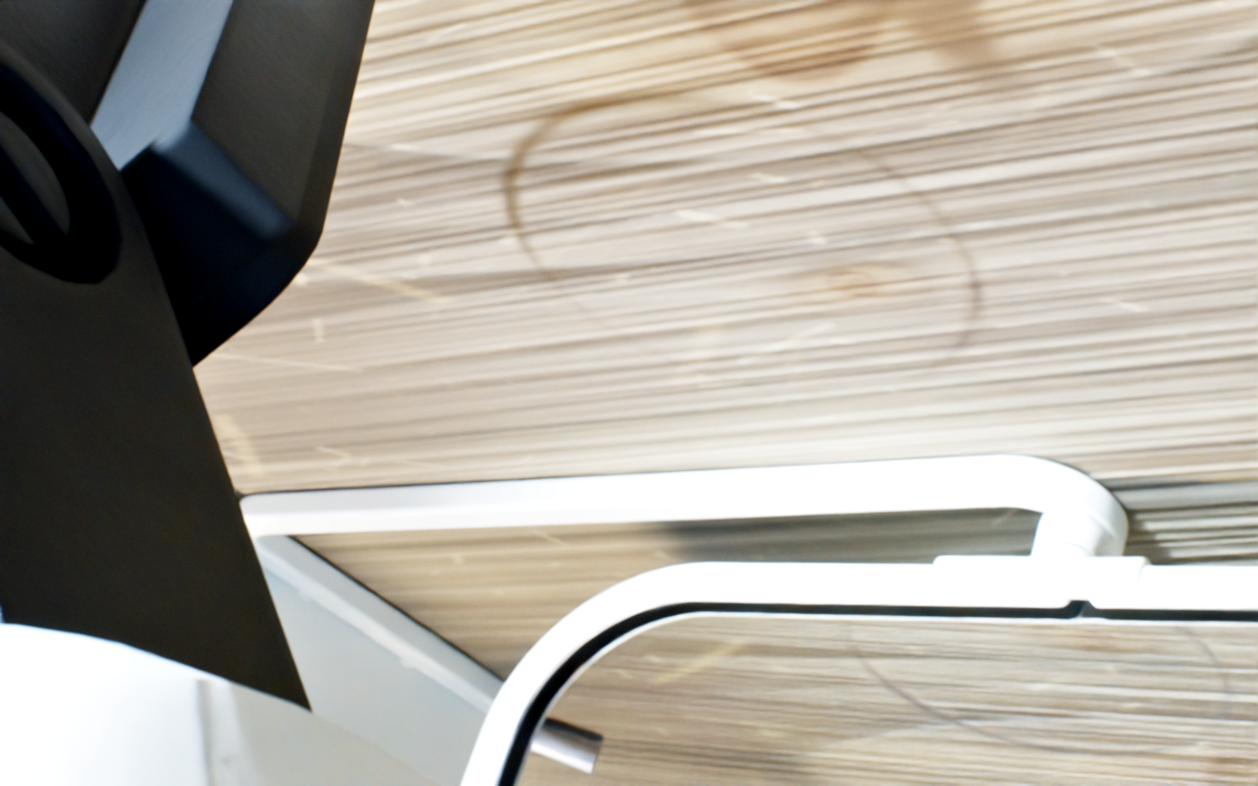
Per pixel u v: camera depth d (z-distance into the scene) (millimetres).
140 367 74
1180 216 343
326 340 442
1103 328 370
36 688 51
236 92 86
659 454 441
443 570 507
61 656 53
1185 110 324
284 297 434
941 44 328
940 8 322
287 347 449
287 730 55
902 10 324
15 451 66
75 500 67
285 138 87
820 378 405
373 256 414
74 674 52
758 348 403
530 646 526
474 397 444
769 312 393
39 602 62
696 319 401
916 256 369
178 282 84
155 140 82
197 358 87
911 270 372
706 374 414
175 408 74
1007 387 391
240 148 83
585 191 380
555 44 352
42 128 80
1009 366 386
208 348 87
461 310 420
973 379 392
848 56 336
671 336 408
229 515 73
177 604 68
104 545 67
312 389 459
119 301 75
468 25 354
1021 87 330
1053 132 336
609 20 344
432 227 402
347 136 387
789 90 345
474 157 382
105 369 72
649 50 347
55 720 50
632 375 422
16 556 63
